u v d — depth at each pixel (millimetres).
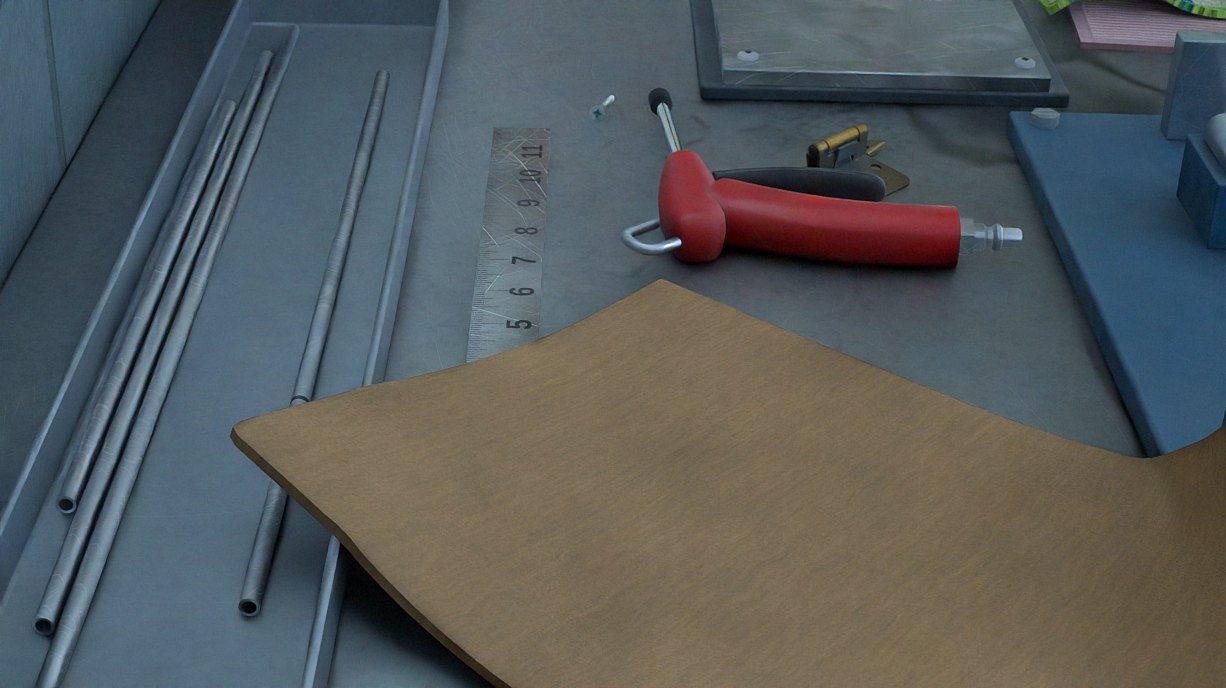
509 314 731
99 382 677
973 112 910
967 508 622
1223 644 550
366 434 613
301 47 950
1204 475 598
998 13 979
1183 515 599
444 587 565
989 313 743
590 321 720
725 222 773
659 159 856
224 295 734
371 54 945
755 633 565
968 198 830
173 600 573
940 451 651
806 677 549
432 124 882
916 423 665
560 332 711
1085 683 548
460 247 779
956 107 915
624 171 844
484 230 790
